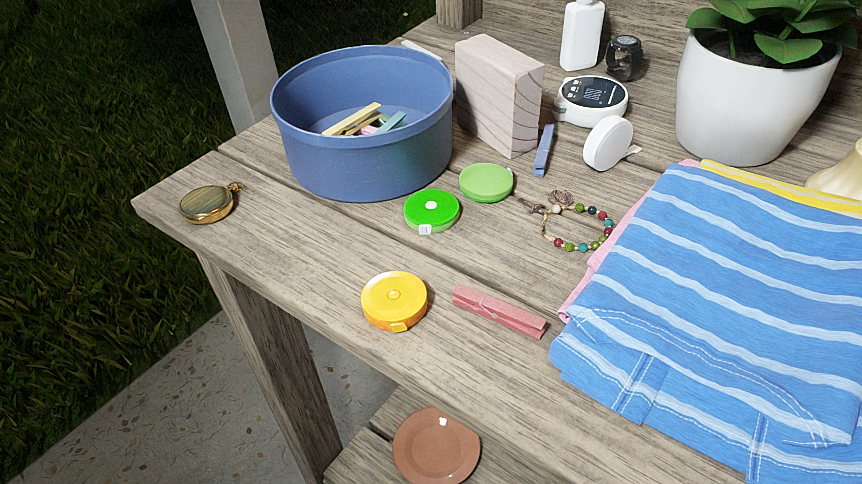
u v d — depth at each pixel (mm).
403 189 526
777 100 472
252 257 486
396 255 479
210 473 1231
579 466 342
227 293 634
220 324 1527
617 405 364
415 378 393
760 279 404
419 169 522
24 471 1257
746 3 454
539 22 764
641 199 484
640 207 450
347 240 495
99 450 1284
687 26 503
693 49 501
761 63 494
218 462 1248
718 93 490
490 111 558
